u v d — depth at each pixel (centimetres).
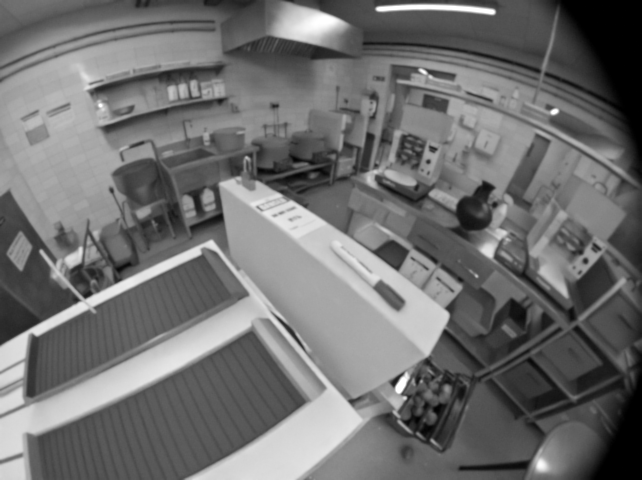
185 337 41.1
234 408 28.4
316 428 27.6
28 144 121.6
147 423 26.1
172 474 20.8
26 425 23.0
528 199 317.1
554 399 43.9
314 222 35.8
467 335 106.1
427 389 90.3
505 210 82.1
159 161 190.5
